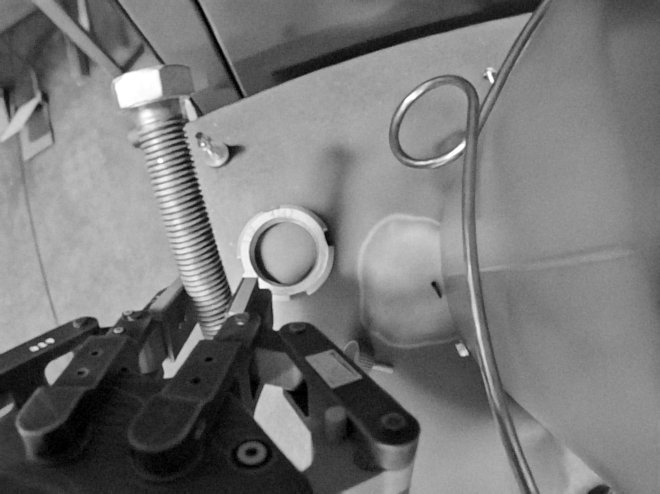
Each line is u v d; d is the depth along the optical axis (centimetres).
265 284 22.5
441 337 23.5
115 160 116.8
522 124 9.8
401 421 7.5
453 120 24.8
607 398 6.8
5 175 116.6
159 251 114.3
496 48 25.3
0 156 117.3
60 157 117.0
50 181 116.3
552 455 22.8
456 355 23.5
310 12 25.7
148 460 5.8
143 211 115.3
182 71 11.5
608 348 6.3
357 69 25.1
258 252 24.0
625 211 5.3
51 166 116.8
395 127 17.1
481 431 23.0
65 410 6.3
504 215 11.3
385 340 23.5
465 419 23.1
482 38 25.4
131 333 10.7
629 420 6.0
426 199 24.3
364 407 8.2
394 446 7.0
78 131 117.9
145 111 11.4
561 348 8.5
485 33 25.4
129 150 117.1
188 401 7.0
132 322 11.3
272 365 11.4
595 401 7.4
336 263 23.9
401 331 23.6
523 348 11.5
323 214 24.2
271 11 24.1
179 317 13.9
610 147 5.5
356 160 24.5
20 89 119.7
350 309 23.7
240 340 10.7
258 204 24.2
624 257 5.4
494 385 10.4
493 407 10.2
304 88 24.9
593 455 8.9
